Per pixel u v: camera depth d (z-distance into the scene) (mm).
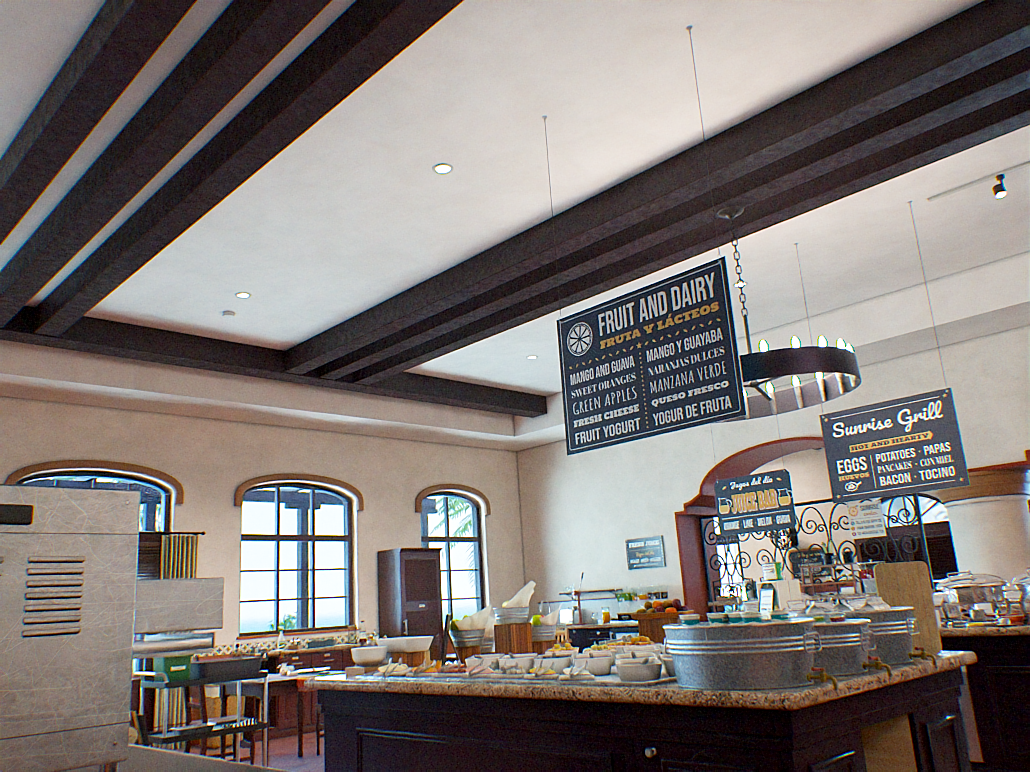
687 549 11007
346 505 11172
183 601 1280
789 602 6691
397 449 11793
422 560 11046
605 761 3074
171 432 9640
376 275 7266
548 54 4489
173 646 1270
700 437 10951
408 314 7570
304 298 7681
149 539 9295
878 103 4711
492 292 7416
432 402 10760
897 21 4405
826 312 9008
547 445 12924
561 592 12330
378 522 11303
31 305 7435
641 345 4298
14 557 1131
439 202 6039
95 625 1181
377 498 11379
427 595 10975
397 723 3979
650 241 6345
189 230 6220
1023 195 6530
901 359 9217
